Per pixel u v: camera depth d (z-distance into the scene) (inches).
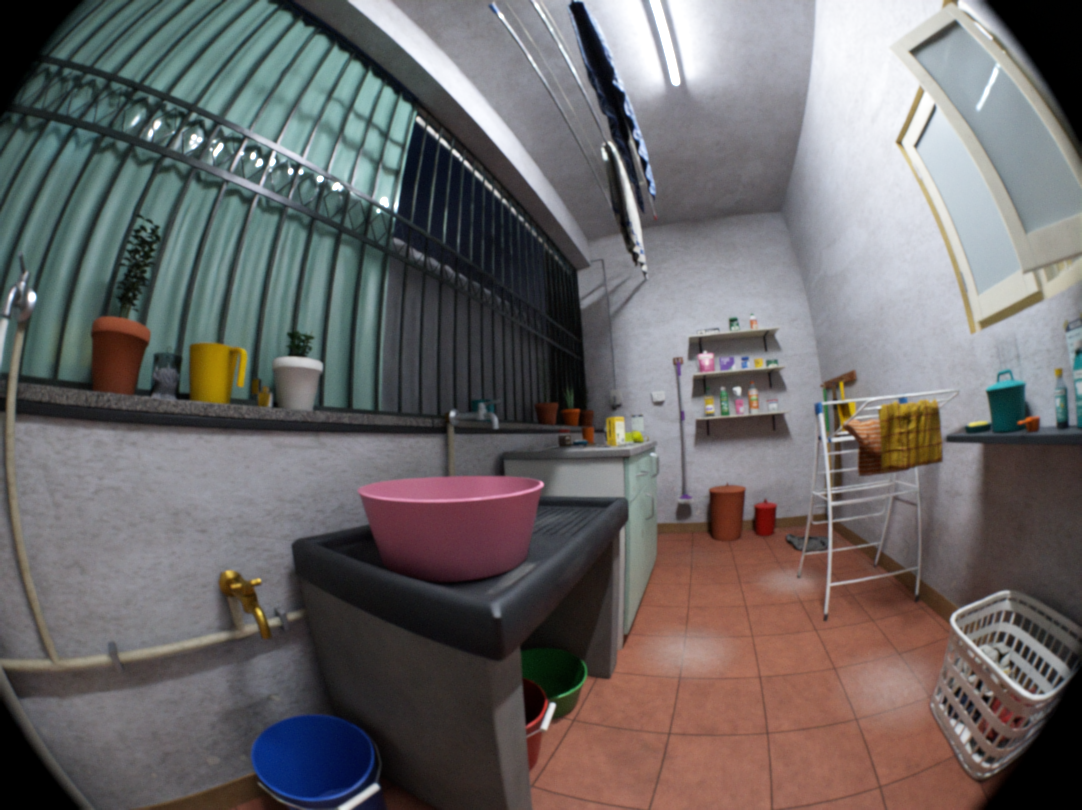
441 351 63.19
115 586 9.86
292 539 25.73
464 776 15.76
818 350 92.88
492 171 77.43
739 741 21.78
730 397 107.70
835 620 37.71
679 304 117.17
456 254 62.95
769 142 67.52
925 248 28.99
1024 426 10.77
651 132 73.67
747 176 84.94
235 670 16.67
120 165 10.95
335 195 38.76
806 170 66.51
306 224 35.22
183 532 16.55
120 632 8.76
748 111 58.57
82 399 9.75
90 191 9.01
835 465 78.01
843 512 74.26
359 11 27.04
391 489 30.95
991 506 16.88
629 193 71.18
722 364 104.86
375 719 19.81
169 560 14.84
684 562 82.90
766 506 91.69
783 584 57.33
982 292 18.00
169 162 16.66
